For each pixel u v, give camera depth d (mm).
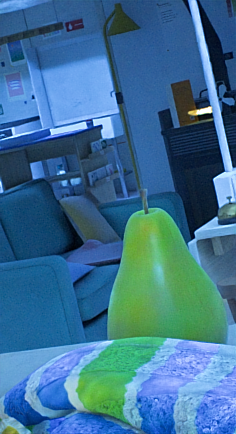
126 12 6711
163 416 457
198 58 6605
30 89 11647
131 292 608
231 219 2883
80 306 4127
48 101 11547
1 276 4062
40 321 4032
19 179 9548
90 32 11277
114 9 6568
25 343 4071
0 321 4097
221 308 619
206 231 2889
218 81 6010
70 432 478
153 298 601
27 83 11645
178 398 458
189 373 487
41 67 11496
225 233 2871
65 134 9072
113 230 5267
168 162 6804
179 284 604
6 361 778
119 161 10842
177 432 452
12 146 9158
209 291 614
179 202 5178
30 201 5041
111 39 6780
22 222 4921
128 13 6708
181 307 600
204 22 6283
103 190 9313
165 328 598
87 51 11269
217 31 6531
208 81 3082
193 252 2913
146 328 600
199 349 510
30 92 11653
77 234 5341
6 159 9397
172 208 5154
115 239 5214
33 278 4010
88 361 509
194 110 6195
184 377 480
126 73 6789
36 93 11330
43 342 4044
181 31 6609
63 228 5196
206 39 6385
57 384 498
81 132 9057
